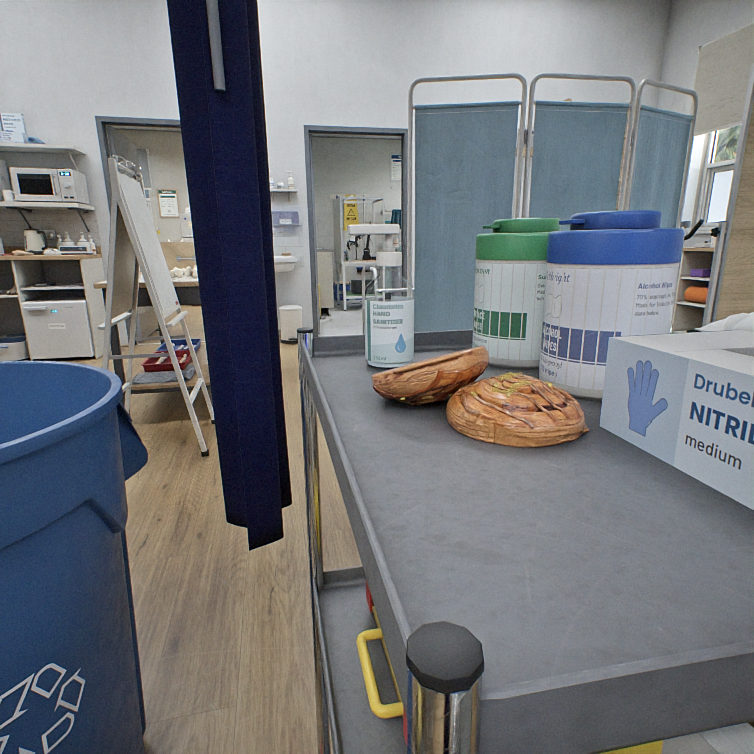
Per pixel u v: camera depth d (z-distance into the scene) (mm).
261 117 941
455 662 143
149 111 4758
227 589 1545
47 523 657
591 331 480
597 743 161
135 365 4387
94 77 4612
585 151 2439
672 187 2746
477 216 2469
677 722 166
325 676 610
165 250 3407
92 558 763
